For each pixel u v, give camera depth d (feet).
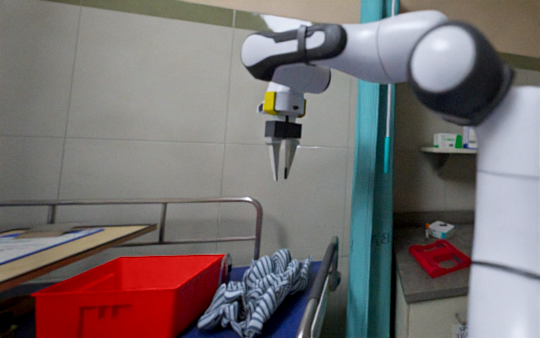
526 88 0.731
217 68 3.106
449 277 2.238
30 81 2.641
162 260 1.945
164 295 1.532
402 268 2.369
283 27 3.333
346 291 3.387
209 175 3.030
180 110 2.983
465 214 3.857
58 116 2.687
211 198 2.615
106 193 2.764
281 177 3.240
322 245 3.334
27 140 2.613
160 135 2.919
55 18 2.719
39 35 2.678
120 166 2.807
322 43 1.019
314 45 1.043
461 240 3.152
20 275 1.444
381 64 1.044
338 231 3.397
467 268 2.420
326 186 3.383
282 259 2.191
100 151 2.767
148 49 2.927
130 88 2.865
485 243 0.727
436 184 3.808
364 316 2.118
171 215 2.911
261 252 3.139
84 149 2.732
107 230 2.195
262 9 3.293
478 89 0.632
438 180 3.820
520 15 4.401
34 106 2.640
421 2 3.906
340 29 1.013
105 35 2.827
